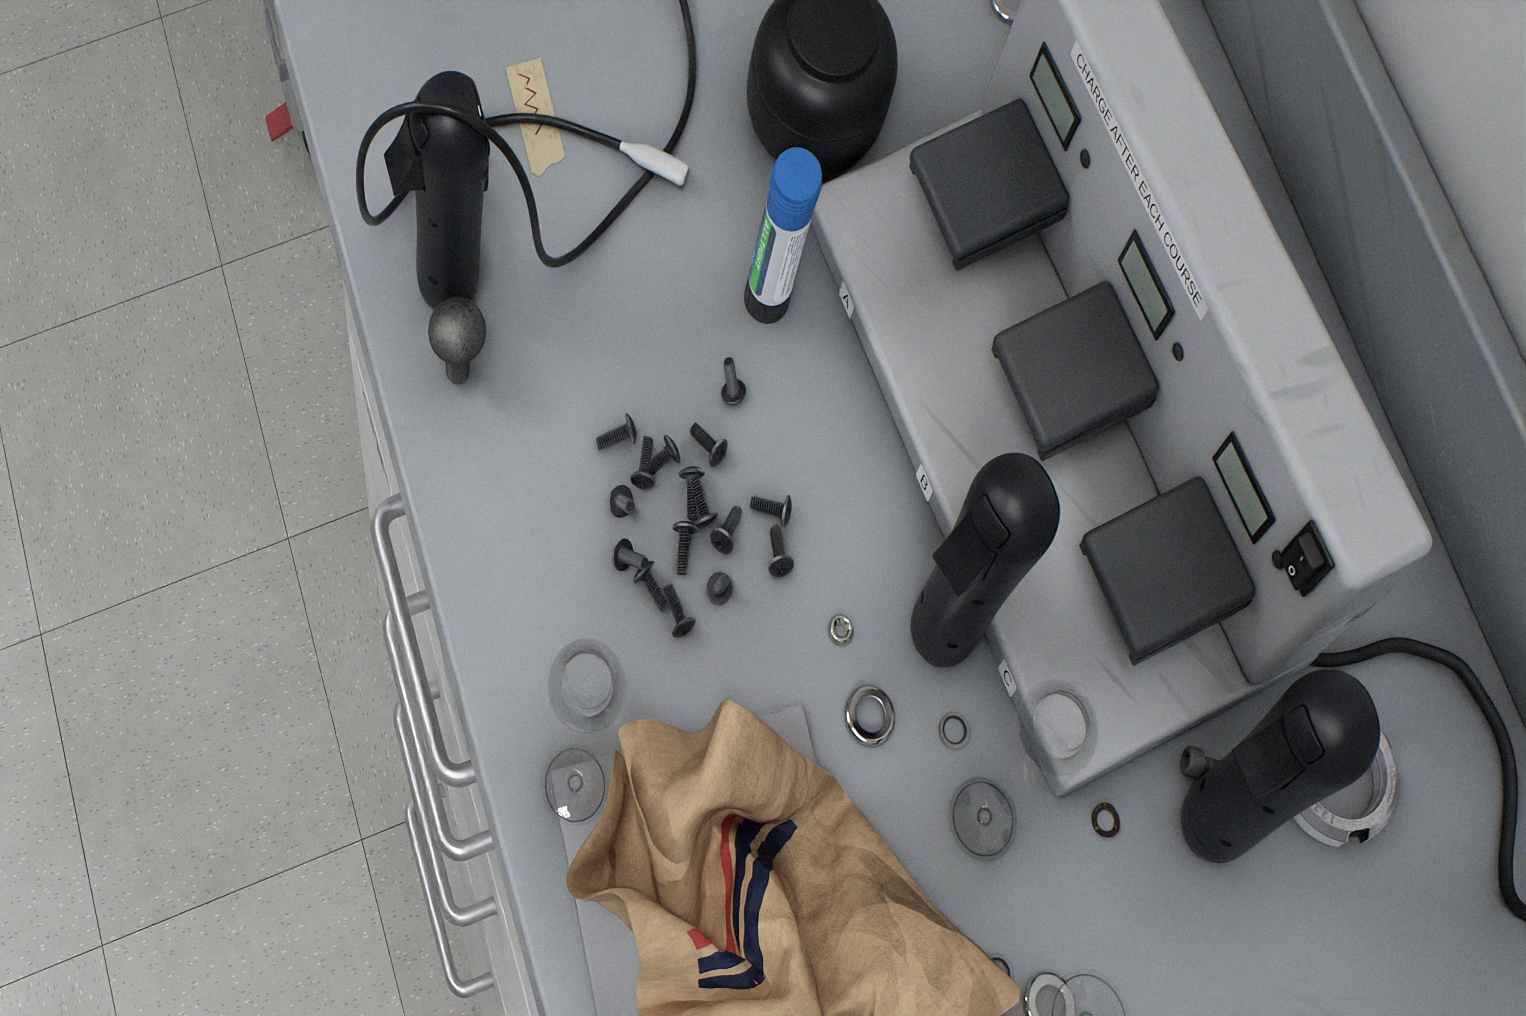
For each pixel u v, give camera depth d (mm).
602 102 927
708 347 886
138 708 1816
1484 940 798
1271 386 737
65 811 1786
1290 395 736
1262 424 740
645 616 846
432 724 915
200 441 1900
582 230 906
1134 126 774
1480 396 801
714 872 795
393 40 939
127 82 2029
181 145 2004
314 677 1823
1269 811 737
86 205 1984
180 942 1747
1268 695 832
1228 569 779
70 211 1982
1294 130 888
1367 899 804
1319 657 828
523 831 817
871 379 880
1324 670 698
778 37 869
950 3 942
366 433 1305
